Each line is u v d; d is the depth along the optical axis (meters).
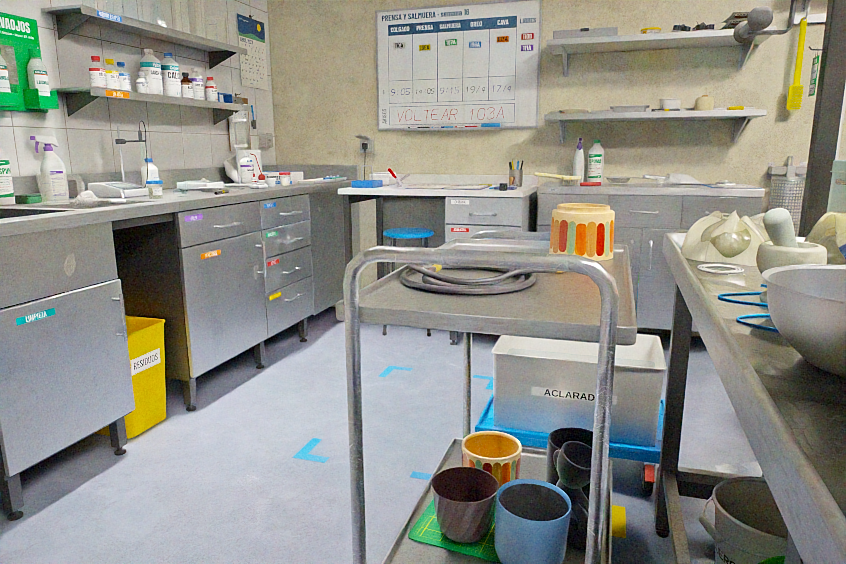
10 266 1.705
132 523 1.793
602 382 0.864
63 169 2.416
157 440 2.312
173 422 2.465
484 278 1.215
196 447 2.256
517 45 3.503
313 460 2.156
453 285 1.157
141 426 2.365
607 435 0.881
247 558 1.637
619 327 0.865
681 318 1.571
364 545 1.063
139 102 2.939
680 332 1.579
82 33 2.602
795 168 3.127
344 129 3.955
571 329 0.887
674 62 3.289
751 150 3.263
